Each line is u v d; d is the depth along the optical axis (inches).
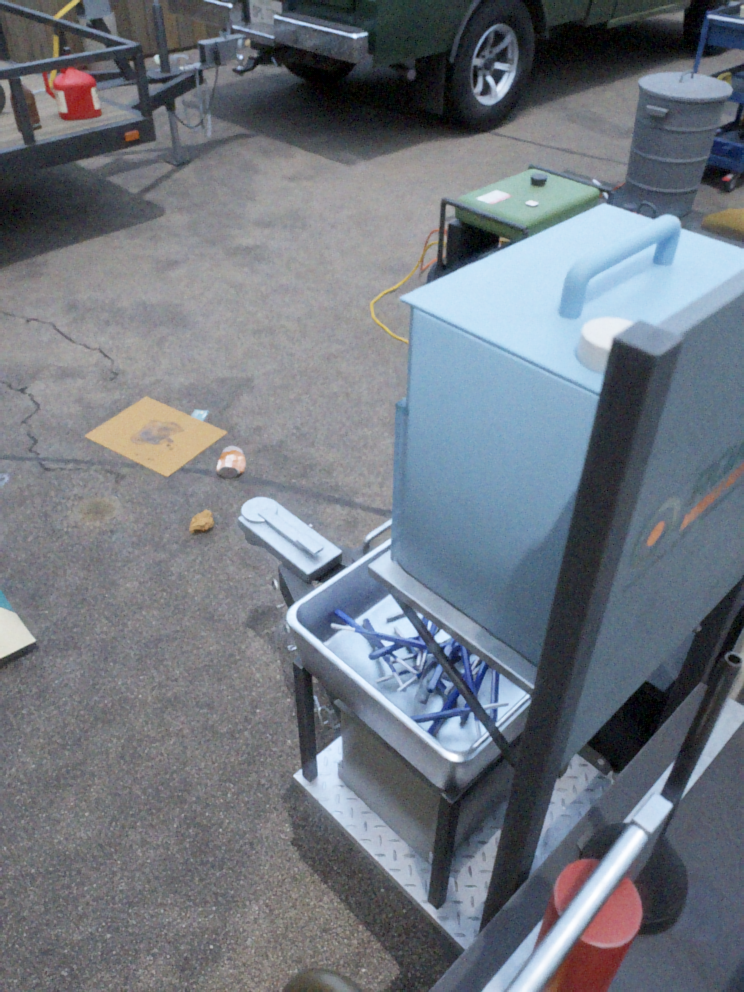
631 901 23.58
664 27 318.26
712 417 23.11
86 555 96.20
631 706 50.05
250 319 139.48
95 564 95.10
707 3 266.97
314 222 171.10
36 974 62.19
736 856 34.10
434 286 27.03
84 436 113.68
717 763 37.37
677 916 31.96
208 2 201.55
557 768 29.38
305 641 42.20
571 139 213.88
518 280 27.42
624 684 31.33
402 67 192.89
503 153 205.05
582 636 23.77
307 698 47.33
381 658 45.25
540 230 127.78
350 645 45.92
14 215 172.37
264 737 77.94
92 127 150.64
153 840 70.20
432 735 41.21
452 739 41.42
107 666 84.07
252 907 66.07
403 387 124.00
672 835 34.76
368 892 67.06
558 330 24.89
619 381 18.72
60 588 92.19
